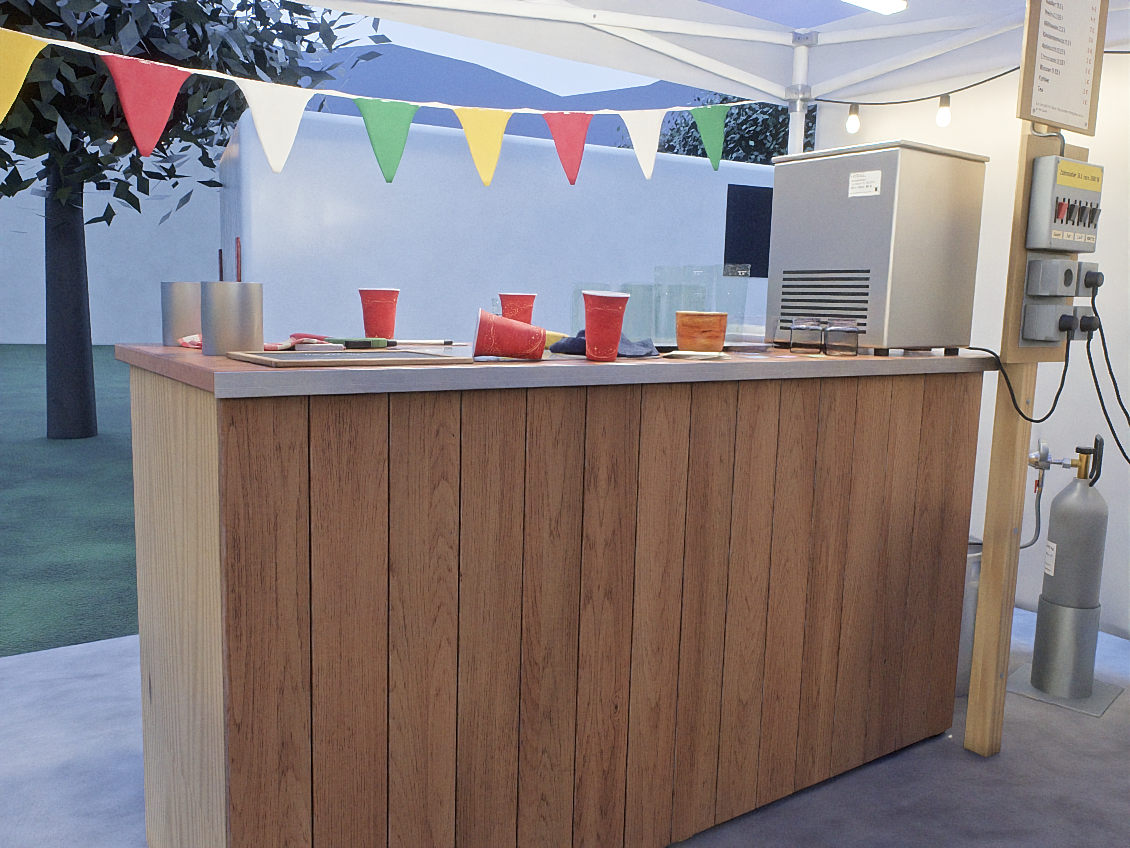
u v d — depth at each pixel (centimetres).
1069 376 284.1
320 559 129.4
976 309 307.4
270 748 128.8
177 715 149.4
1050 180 193.5
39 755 209.3
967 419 218.1
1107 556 278.0
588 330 152.1
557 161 563.6
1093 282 200.6
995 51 296.7
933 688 224.5
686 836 180.3
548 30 293.7
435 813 145.9
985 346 305.5
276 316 511.7
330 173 512.7
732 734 184.3
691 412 166.8
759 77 343.7
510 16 284.7
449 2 266.8
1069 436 285.0
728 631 179.8
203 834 139.3
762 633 185.7
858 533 199.6
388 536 135.5
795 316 213.2
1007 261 297.9
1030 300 202.6
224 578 122.3
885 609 208.9
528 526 149.3
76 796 192.9
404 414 134.0
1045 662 258.0
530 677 153.4
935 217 198.4
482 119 285.2
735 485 175.7
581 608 157.8
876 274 194.9
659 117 324.7
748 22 341.0
